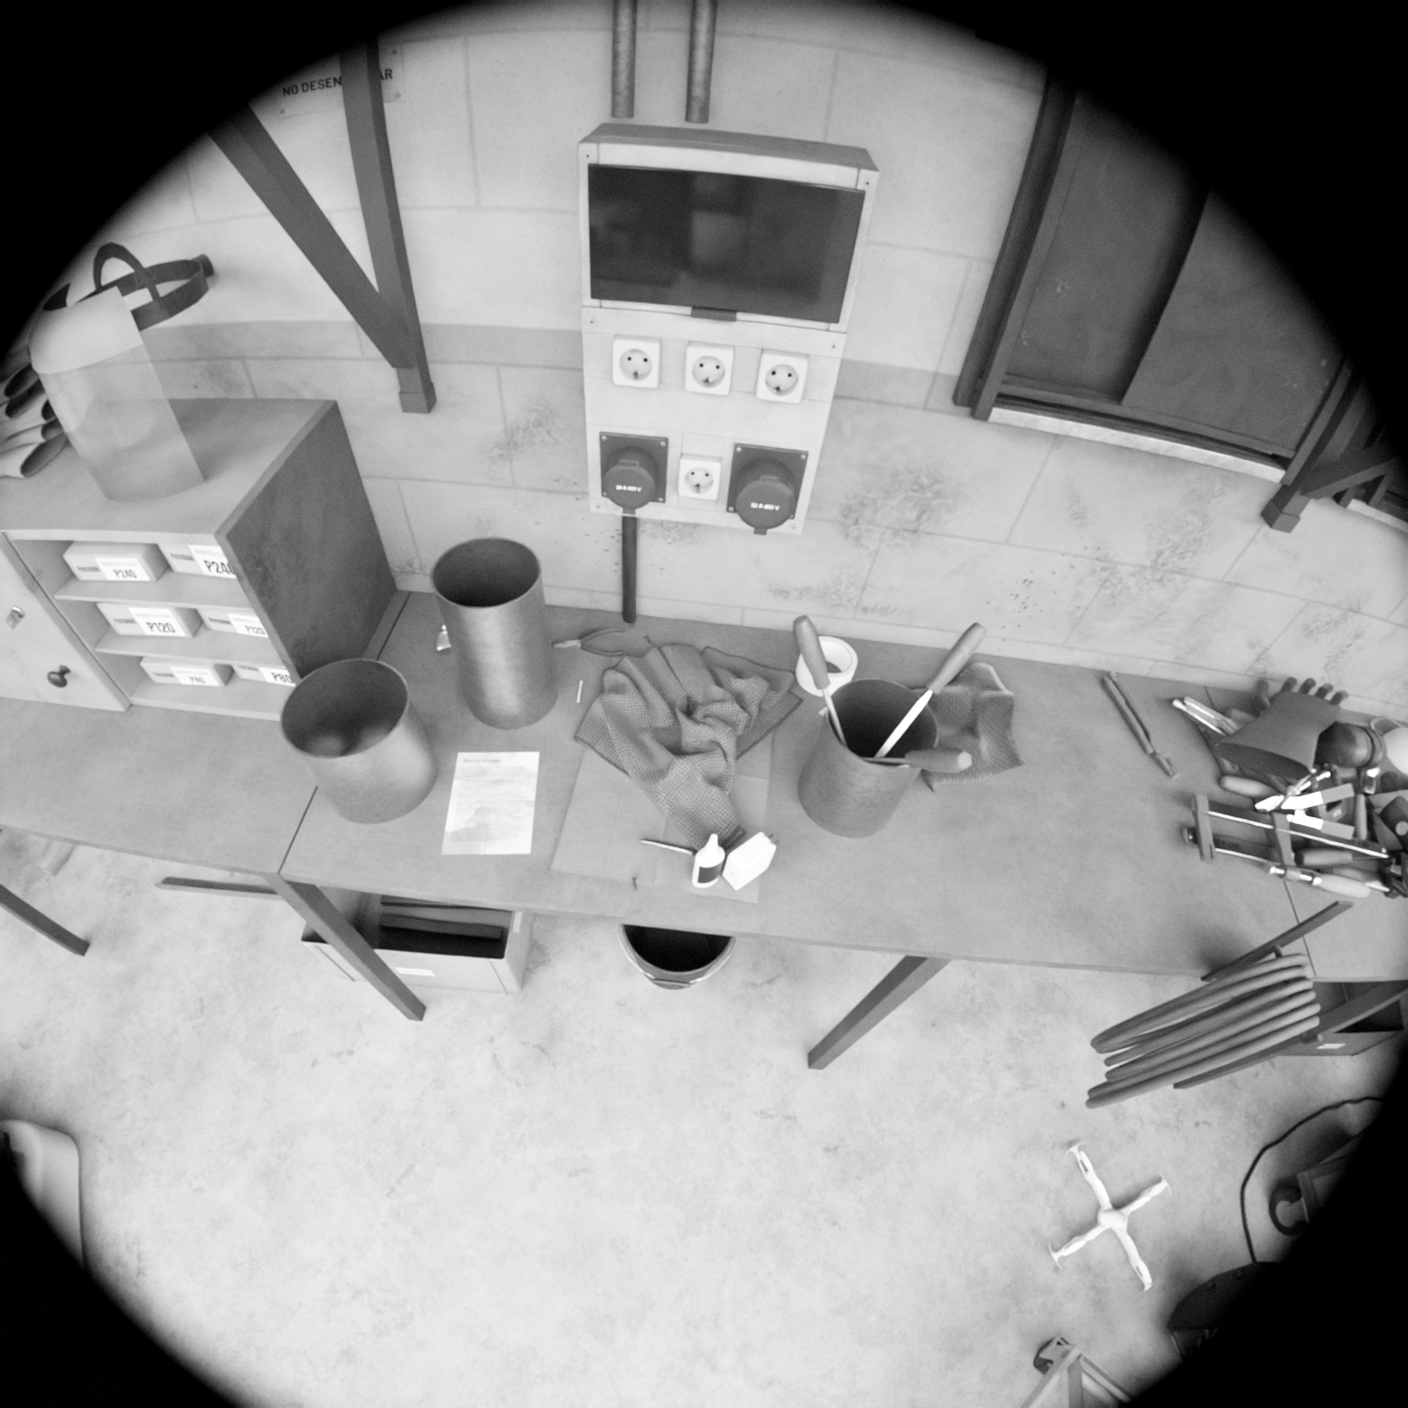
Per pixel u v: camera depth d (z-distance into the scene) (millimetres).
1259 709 1156
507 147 694
